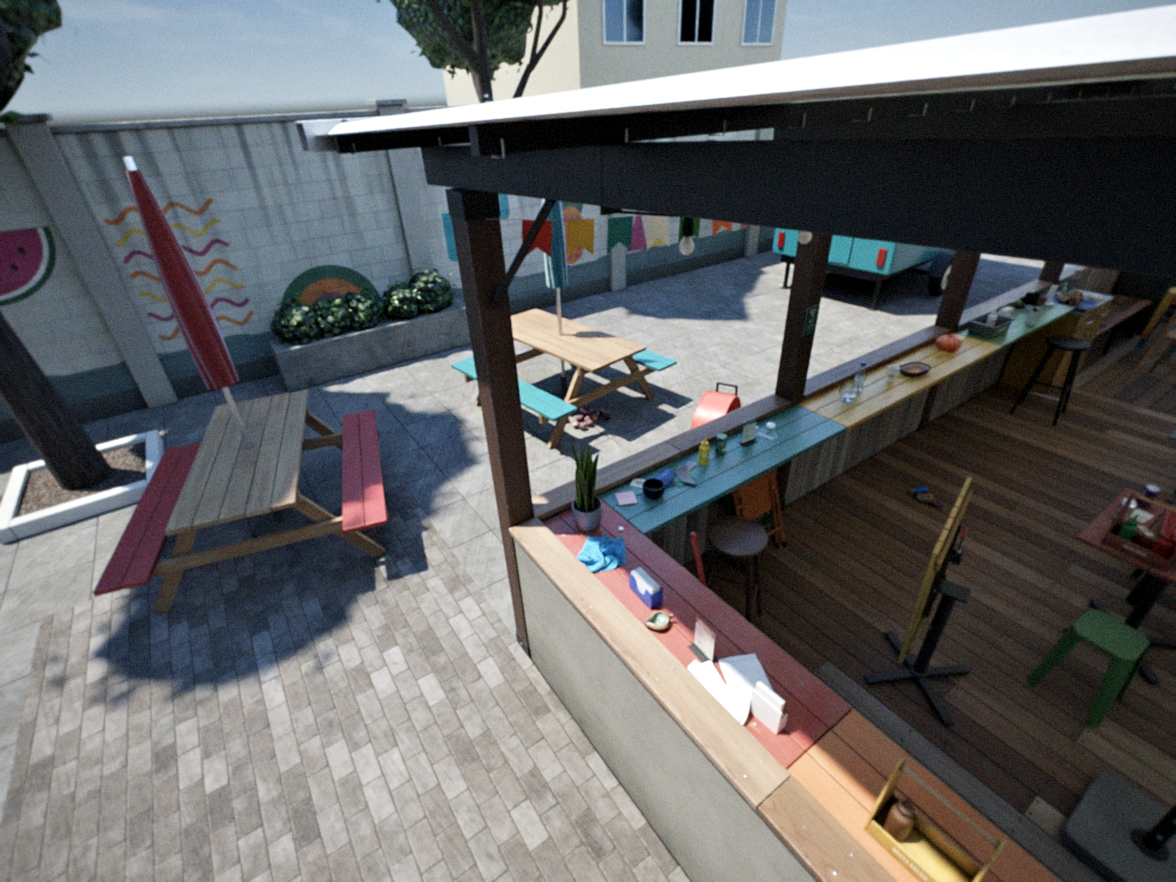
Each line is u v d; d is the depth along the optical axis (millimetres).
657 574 2545
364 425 4849
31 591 3937
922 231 820
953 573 3745
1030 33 433
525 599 3015
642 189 1275
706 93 658
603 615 2293
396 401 6226
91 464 4829
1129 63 346
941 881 1524
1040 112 2290
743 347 7140
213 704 3132
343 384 6659
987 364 5636
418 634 3495
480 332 2263
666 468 3256
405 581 3884
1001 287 8768
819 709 1965
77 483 4799
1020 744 2772
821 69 558
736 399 4625
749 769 1753
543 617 2856
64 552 4279
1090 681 3043
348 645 3439
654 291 9286
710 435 3452
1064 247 693
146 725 3041
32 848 2549
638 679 2125
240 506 3428
